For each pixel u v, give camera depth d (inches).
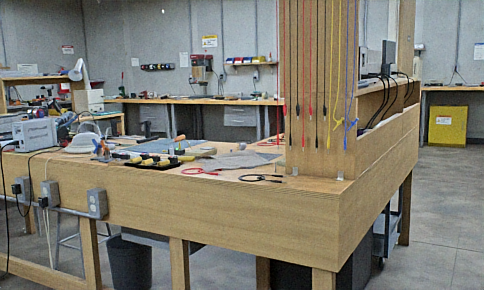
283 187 54.98
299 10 56.94
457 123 244.70
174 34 228.80
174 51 230.81
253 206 57.76
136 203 69.04
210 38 217.66
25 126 83.43
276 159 71.97
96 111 161.25
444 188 168.72
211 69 217.66
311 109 57.59
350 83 55.26
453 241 118.47
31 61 233.39
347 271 84.25
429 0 255.95
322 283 55.42
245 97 190.89
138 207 68.98
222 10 211.51
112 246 98.53
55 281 88.57
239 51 210.82
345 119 55.40
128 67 249.61
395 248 115.08
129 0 240.26
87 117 151.22
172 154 73.45
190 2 220.07
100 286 80.51
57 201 78.60
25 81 154.60
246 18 205.70
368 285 96.17
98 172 72.34
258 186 56.77
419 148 249.84
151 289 97.27
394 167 83.06
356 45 54.03
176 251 67.52
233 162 69.72
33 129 85.19
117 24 247.99
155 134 248.36
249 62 202.50
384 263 106.59
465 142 248.70
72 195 76.99
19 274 95.17
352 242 58.52
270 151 79.05
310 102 57.31
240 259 111.21
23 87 230.39
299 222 54.65
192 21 221.52
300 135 60.09
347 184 55.47
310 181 57.47
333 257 53.13
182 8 223.24
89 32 260.60
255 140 215.28
